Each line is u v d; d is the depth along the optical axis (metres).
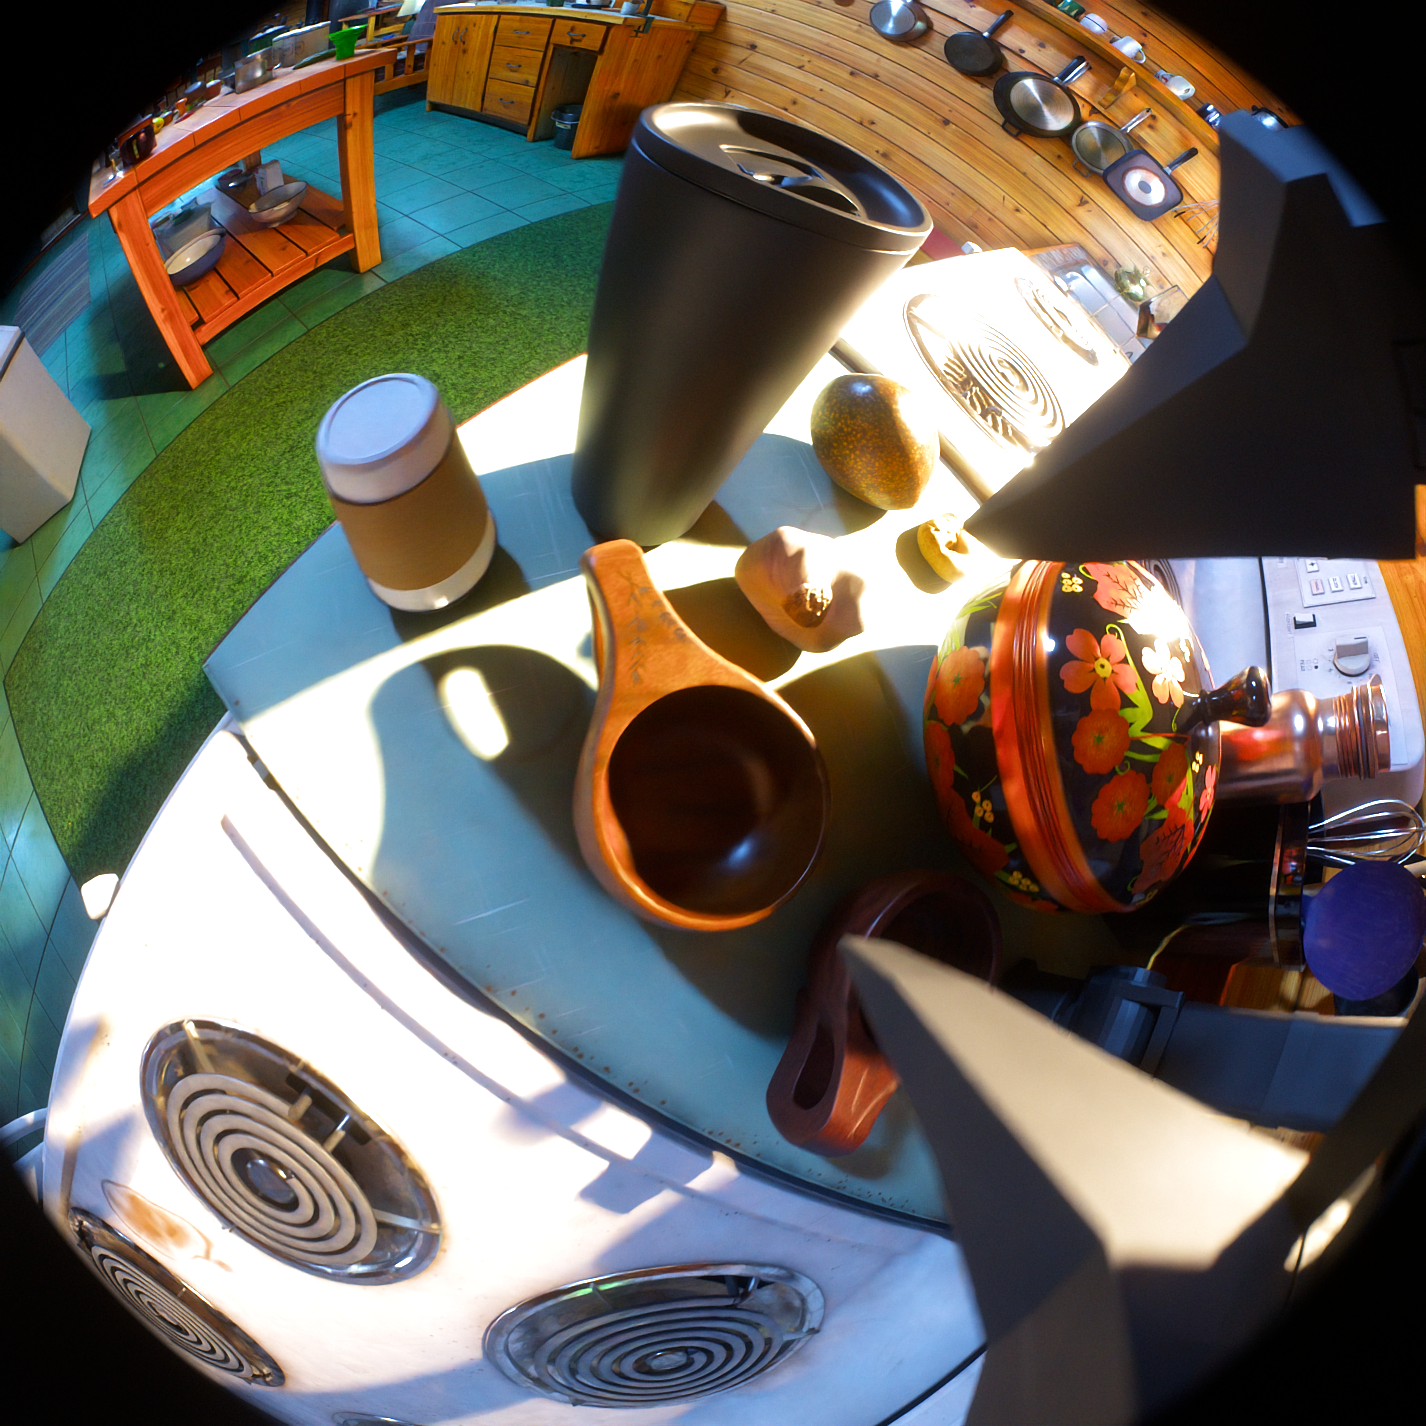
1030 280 0.538
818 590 0.234
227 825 0.164
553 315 1.259
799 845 0.212
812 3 0.556
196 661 0.819
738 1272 0.194
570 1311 0.176
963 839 0.232
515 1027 0.210
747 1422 0.126
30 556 0.524
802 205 0.073
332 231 0.834
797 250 0.086
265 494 0.921
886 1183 0.245
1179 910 0.262
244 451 0.900
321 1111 0.167
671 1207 0.198
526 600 0.237
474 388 1.147
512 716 0.228
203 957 0.147
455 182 1.231
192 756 0.790
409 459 0.129
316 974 0.170
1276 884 0.187
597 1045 0.214
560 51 0.853
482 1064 0.184
